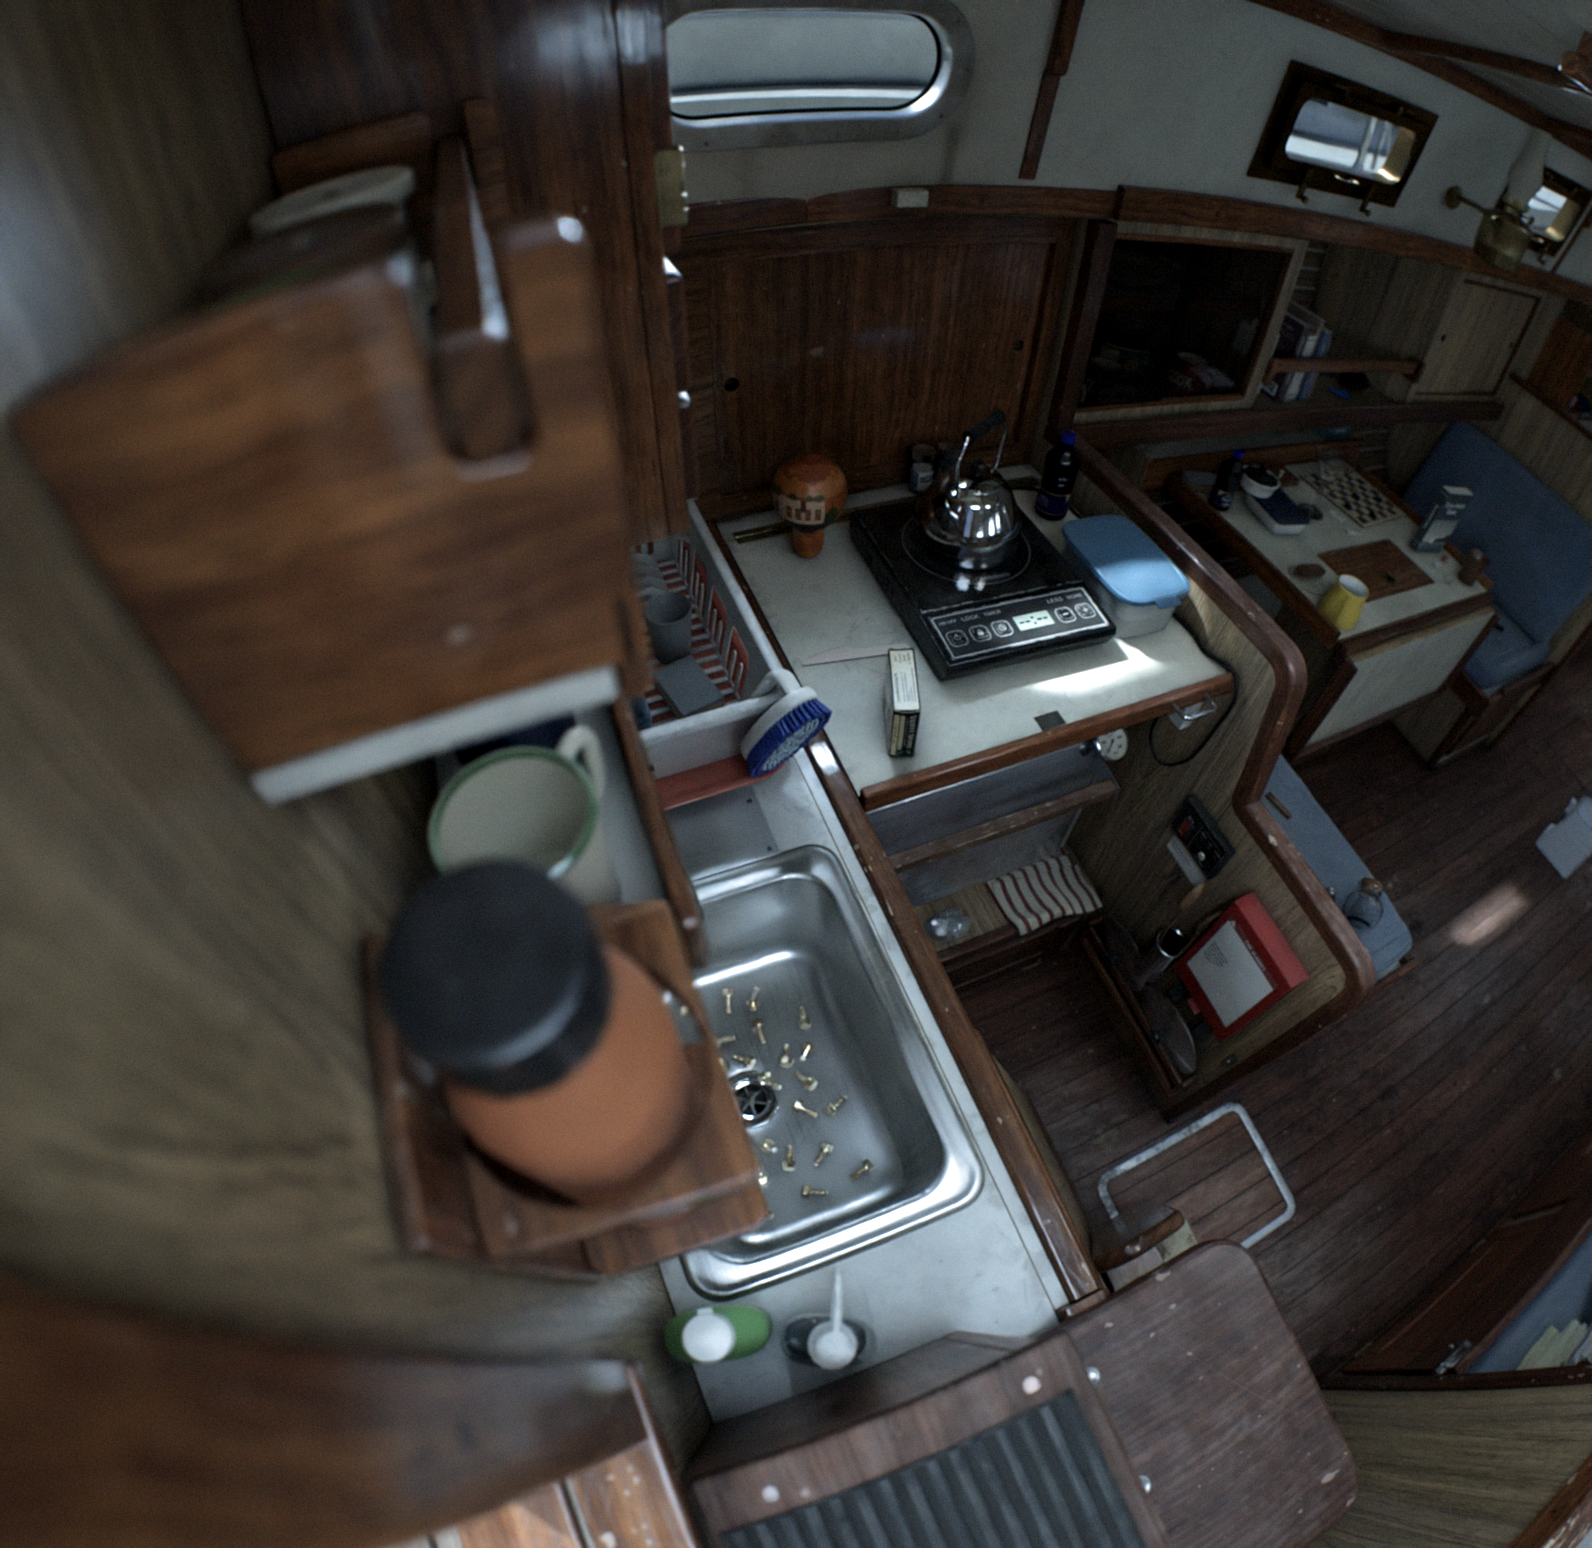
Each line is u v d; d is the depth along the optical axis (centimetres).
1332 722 171.7
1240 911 116.9
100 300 14.0
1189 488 179.0
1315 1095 161.6
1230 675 109.3
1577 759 224.4
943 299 113.3
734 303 102.7
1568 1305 89.4
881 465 134.4
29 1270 7.0
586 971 18.5
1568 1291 91.0
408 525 16.3
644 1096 23.0
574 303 13.9
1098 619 110.7
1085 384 151.8
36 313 11.2
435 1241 20.0
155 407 11.8
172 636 15.6
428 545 16.9
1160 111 88.5
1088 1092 165.7
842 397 121.3
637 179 39.8
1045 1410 34.2
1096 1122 161.6
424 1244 19.5
